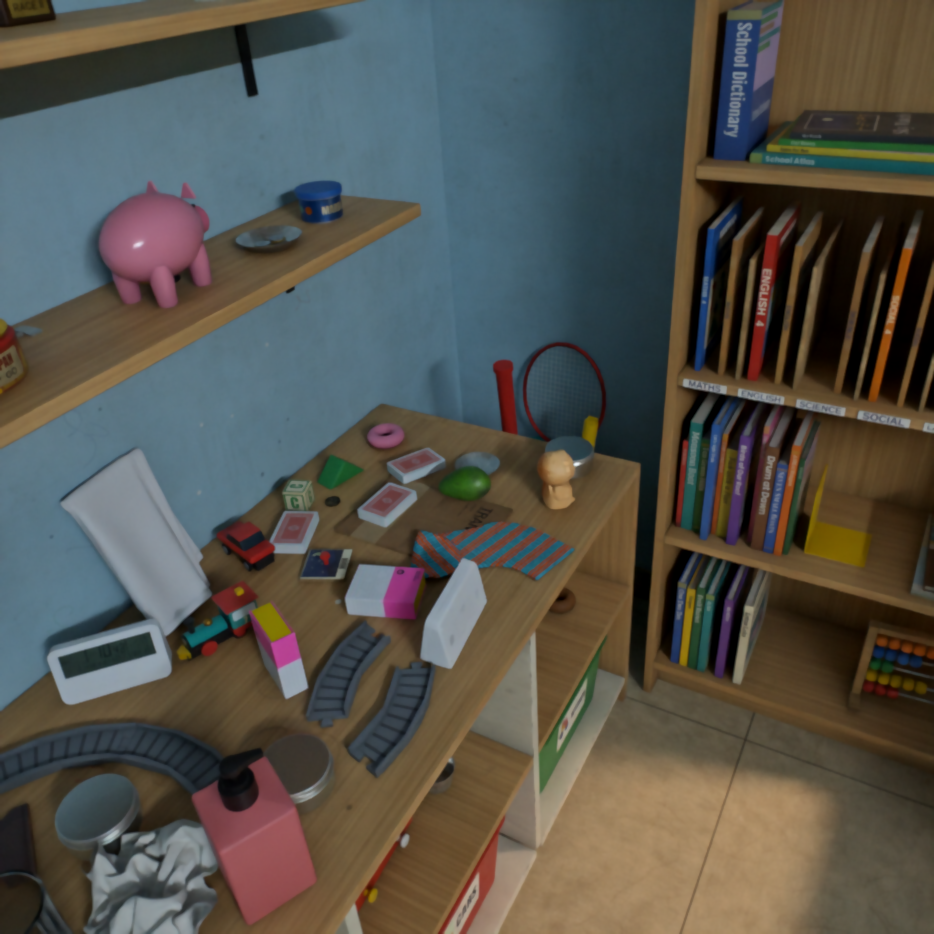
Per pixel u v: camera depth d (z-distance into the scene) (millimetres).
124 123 1034
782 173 1124
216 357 1260
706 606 1599
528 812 1367
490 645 1108
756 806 1544
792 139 1138
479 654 1095
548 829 1453
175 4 930
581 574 1618
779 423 1440
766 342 1324
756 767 1613
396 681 1050
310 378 1470
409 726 990
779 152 1153
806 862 1449
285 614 1182
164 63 1065
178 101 1097
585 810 1559
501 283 1767
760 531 1469
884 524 1530
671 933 1364
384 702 1038
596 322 1703
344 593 1211
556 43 1457
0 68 688
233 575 1261
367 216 1232
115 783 917
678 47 1365
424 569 1198
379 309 1609
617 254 1604
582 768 1635
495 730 1292
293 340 1407
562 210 1613
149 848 863
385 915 1086
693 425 1432
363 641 1121
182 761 976
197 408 1249
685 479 1497
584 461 1404
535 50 1481
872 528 1523
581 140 1524
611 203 1557
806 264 1272
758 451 1497
